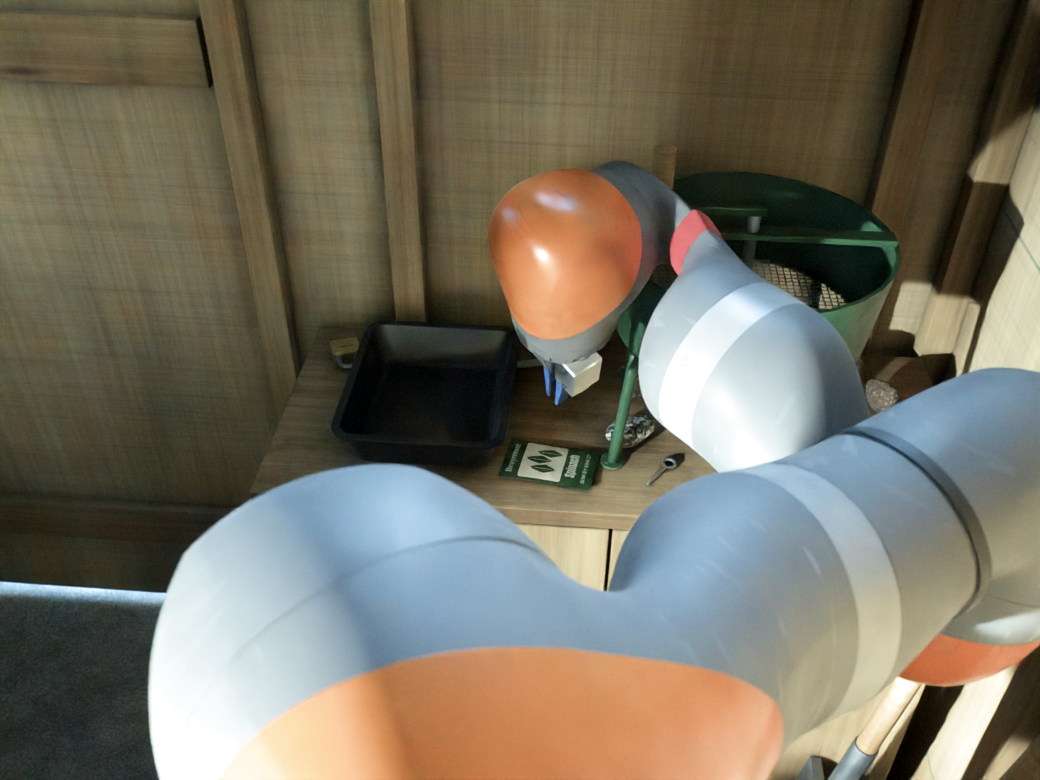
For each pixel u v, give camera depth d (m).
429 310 1.537
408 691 0.314
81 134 1.406
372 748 0.304
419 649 0.323
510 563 0.366
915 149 1.283
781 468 0.524
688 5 1.232
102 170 1.439
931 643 0.620
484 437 1.319
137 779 1.738
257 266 1.469
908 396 1.402
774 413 0.686
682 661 0.368
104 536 1.898
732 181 1.302
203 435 1.744
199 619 0.354
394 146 1.335
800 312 0.716
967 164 1.331
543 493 1.244
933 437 0.544
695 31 1.251
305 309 1.558
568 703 0.326
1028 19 1.175
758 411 0.690
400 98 1.293
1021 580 0.577
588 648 0.347
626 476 1.269
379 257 1.490
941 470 0.525
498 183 1.400
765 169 1.357
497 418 1.301
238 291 1.551
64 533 1.902
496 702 0.317
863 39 1.241
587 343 0.920
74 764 1.758
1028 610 0.591
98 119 1.390
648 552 0.459
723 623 0.398
